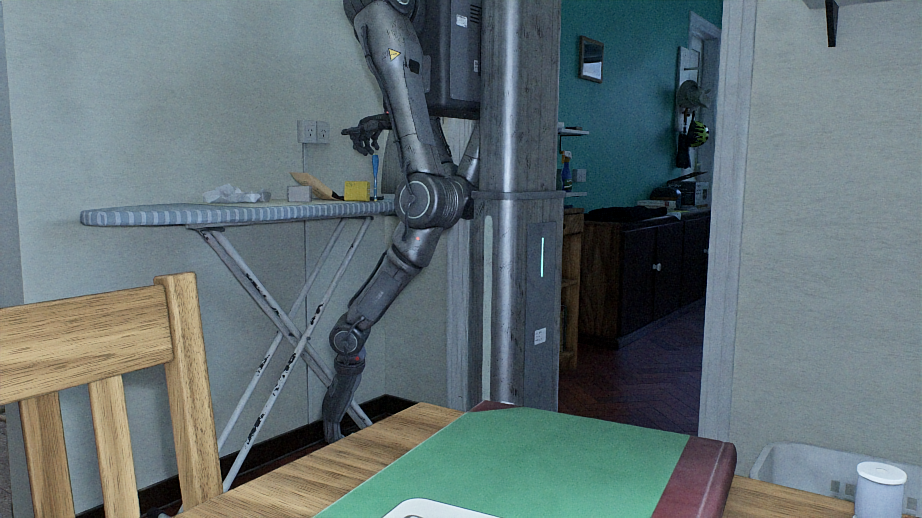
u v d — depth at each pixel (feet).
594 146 13.992
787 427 6.433
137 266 6.264
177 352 2.194
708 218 16.856
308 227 7.861
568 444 1.832
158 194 6.371
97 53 5.816
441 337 8.628
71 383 1.925
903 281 5.797
